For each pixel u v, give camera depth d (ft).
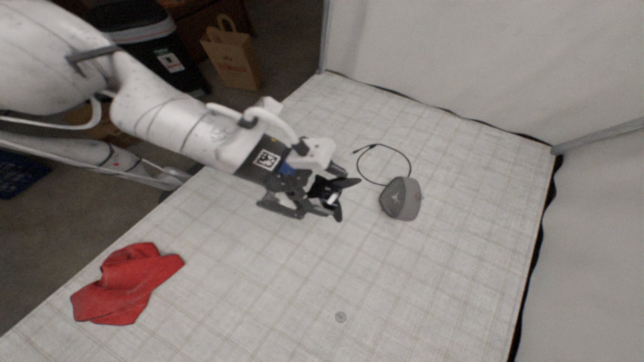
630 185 1.182
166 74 4.169
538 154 1.702
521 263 1.303
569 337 0.961
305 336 1.101
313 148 0.489
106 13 3.187
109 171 1.386
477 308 1.183
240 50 4.095
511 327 1.145
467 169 1.615
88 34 0.412
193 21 4.821
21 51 0.351
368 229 1.375
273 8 7.266
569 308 1.026
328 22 1.578
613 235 1.080
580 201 1.331
